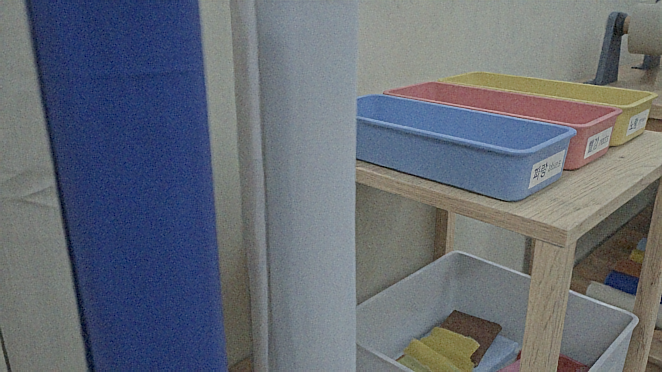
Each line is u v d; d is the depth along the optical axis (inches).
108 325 12.64
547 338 23.32
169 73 11.32
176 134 11.73
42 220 18.17
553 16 53.80
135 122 11.14
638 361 37.55
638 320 36.11
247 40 23.51
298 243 16.36
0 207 17.57
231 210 31.61
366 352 33.86
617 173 27.39
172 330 12.80
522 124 27.53
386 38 37.48
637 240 78.52
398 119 32.64
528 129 27.37
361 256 41.20
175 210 12.11
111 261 12.03
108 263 12.04
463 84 36.34
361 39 35.80
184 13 11.33
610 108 29.92
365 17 35.59
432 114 30.98
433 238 47.78
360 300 42.40
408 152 26.75
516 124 27.74
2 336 20.47
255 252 27.10
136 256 12.01
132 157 11.31
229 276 32.65
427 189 25.65
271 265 17.50
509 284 42.42
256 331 28.93
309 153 15.44
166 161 11.71
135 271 12.12
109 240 11.86
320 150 15.43
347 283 17.45
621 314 37.08
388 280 44.44
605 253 74.76
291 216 16.15
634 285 63.18
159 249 12.10
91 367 14.33
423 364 38.00
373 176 27.74
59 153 11.82
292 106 15.04
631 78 60.62
